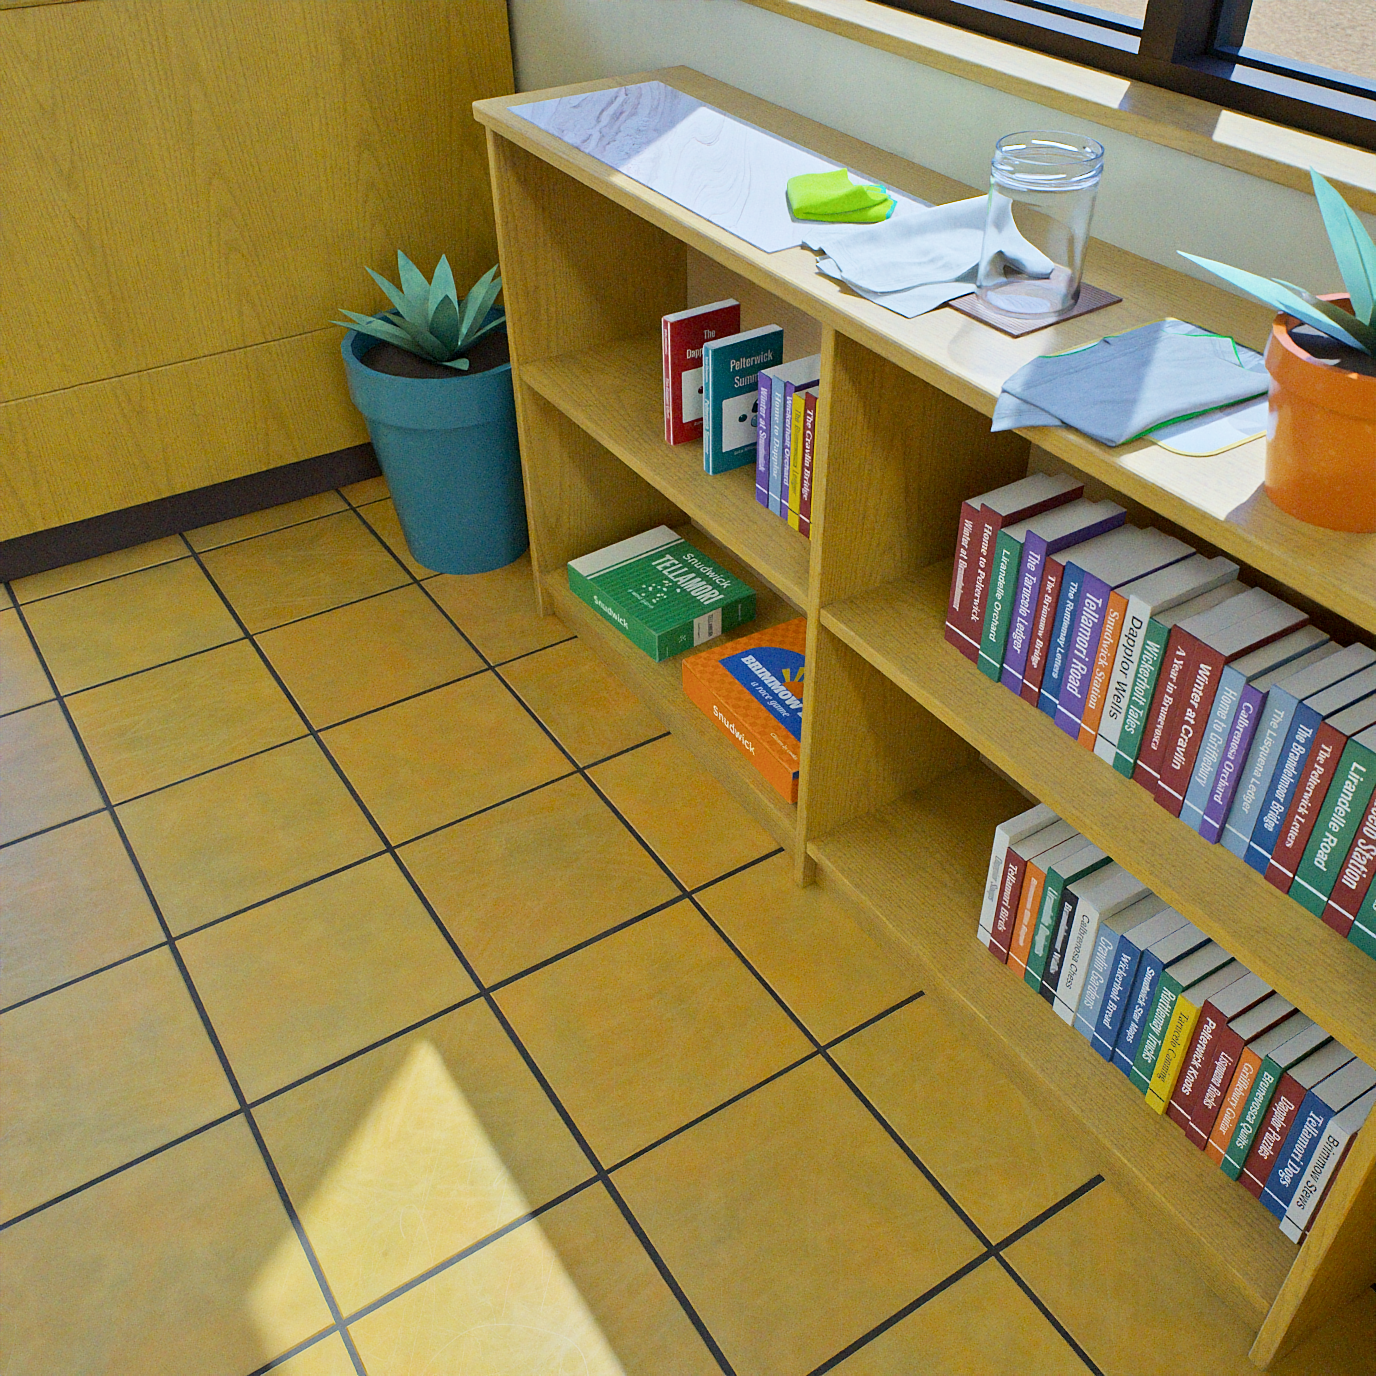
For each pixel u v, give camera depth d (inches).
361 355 93.07
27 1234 58.79
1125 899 58.22
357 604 95.17
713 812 78.63
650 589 86.28
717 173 63.92
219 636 92.24
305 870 75.22
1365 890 45.28
